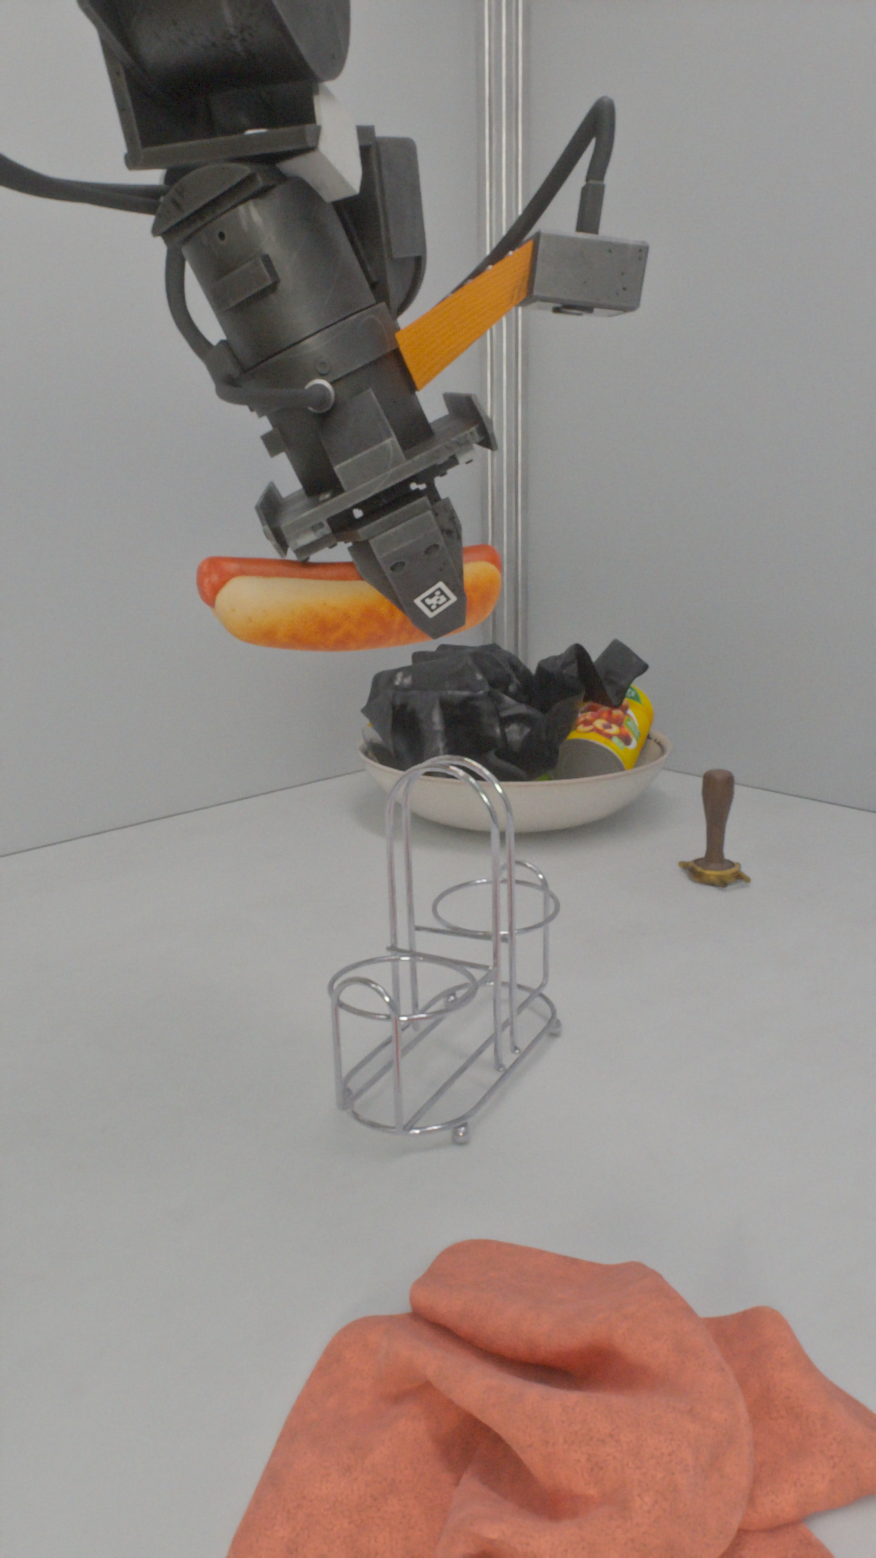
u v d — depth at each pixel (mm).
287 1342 373
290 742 1087
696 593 1062
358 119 1009
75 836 943
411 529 355
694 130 969
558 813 861
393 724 915
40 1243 426
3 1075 552
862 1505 310
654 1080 532
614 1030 582
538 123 1096
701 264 989
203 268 365
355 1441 321
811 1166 462
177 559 962
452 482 1174
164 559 953
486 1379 314
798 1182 452
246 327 369
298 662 1075
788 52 894
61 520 883
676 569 1074
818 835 905
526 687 990
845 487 927
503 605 1215
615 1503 275
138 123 349
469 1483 305
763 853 862
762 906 752
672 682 1105
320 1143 486
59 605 895
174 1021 604
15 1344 376
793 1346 337
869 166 863
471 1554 267
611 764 925
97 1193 456
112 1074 550
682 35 961
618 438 1096
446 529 393
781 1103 510
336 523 385
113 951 702
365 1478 309
